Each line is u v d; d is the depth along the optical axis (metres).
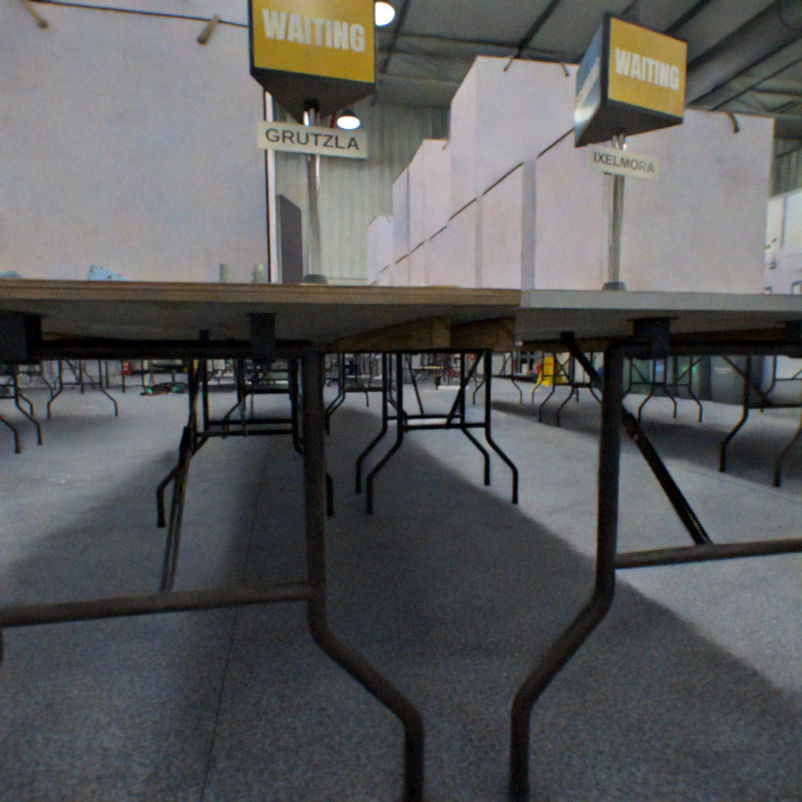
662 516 1.830
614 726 0.806
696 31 12.018
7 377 13.099
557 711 0.840
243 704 0.861
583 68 0.628
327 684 0.911
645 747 0.763
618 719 0.821
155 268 0.682
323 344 2.246
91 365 14.606
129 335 1.158
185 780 0.708
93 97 0.649
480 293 0.458
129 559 1.469
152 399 6.604
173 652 1.011
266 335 0.543
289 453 3.010
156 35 0.656
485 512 1.885
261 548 1.548
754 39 9.838
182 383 8.294
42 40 0.633
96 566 1.422
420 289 0.447
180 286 0.409
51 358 0.515
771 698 0.869
